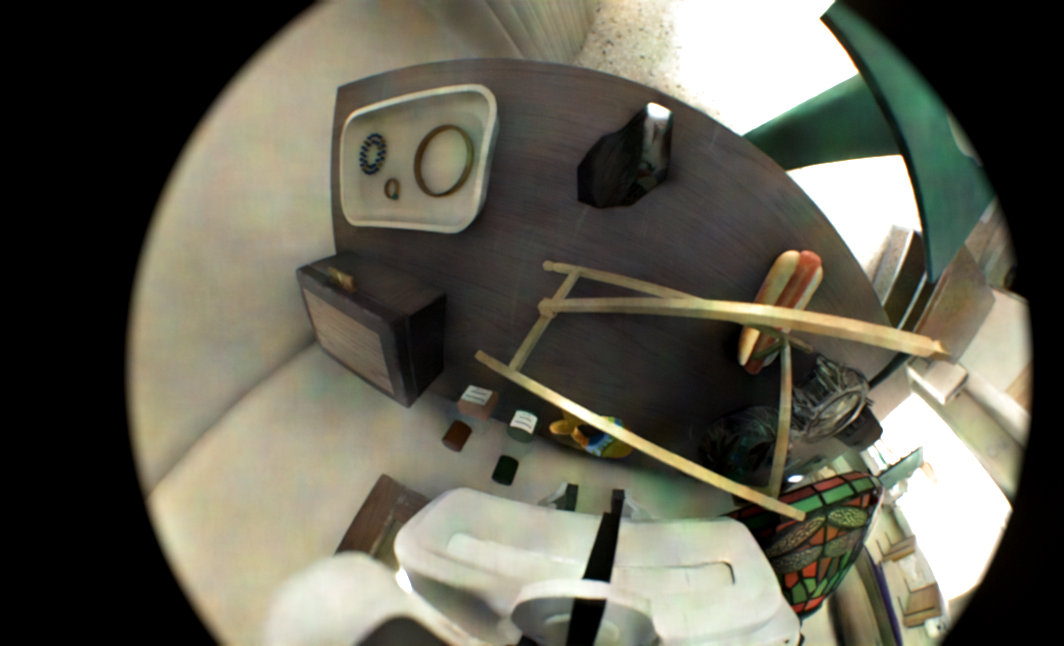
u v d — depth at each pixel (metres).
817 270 0.097
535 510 0.112
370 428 0.246
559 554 0.081
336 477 0.172
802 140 0.143
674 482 0.381
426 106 0.080
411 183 0.129
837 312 0.143
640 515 0.122
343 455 0.197
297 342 0.237
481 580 0.052
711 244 0.146
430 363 0.238
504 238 0.169
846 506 0.067
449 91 0.070
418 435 0.279
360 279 0.156
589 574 0.061
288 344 0.215
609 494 0.325
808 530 0.076
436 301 0.195
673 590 0.060
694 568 0.070
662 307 0.094
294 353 0.234
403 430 0.272
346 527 0.140
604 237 0.159
